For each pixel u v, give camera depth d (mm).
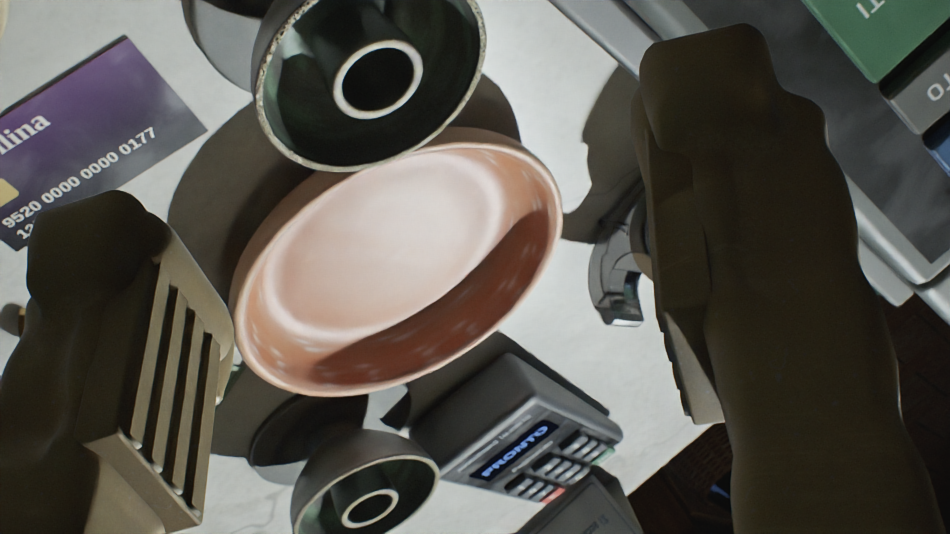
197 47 381
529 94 477
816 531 91
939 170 337
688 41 129
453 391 629
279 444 575
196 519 137
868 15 290
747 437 100
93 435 124
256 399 546
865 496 91
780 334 106
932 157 333
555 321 625
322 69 354
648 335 689
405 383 599
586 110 503
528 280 533
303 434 577
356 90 370
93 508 123
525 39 452
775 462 97
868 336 103
